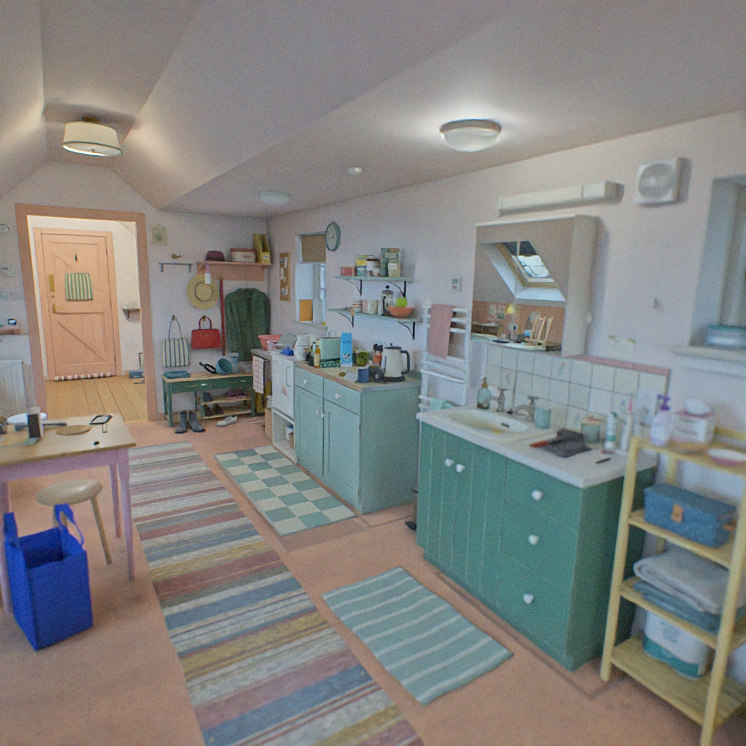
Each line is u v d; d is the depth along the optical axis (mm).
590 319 2314
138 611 2442
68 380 7404
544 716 1909
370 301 3768
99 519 2743
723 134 1856
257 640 2263
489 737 1816
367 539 3156
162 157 3655
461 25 1282
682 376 2049
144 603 2502
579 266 2298
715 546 1724
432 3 1281
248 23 1795
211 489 3817
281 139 2351
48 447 2430
